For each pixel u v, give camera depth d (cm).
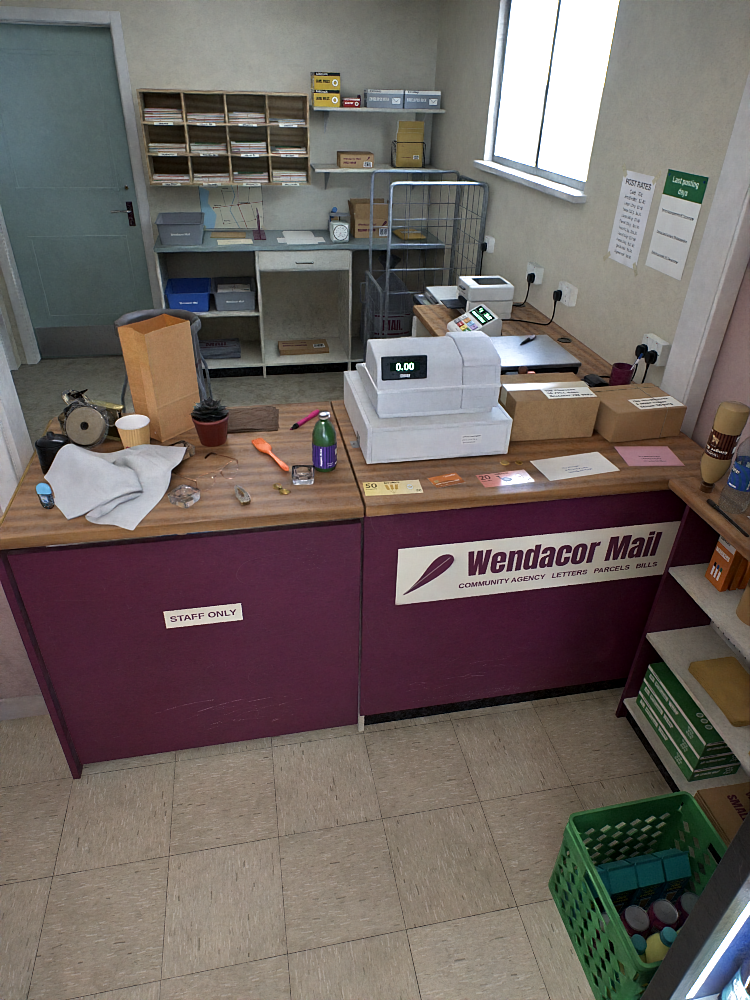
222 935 163.7
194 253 457.9
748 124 166.8
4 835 183.5
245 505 161.6
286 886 174.0
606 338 252.9
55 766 202.1
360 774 202.5
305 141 422.9
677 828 171.6
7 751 206.1
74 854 179.6
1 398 161.2
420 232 444.2
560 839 186.8
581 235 264.7
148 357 174.5
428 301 345.9
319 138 434.8
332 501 164.2
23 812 189.3
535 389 194.5
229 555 165.3
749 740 169.2
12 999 151.3
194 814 190.2
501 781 201.8
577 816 160.0
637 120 222.5
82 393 186.1
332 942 163.0
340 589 178.7
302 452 185.1
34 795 193.8
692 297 192.9
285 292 484.5
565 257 279.1
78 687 179.2
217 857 179.9
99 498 160.6
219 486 168.7
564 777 203.5
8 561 156.8
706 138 191.2
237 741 204.0
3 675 207.2
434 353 175.5
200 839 184.0
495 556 183.0
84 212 438.4
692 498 163.3
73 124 411.2
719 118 185.5
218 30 393.6
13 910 167.3
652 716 207.5
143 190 429.7
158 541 159.2
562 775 204.1
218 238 430.9
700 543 184.7
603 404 195.4
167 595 168.3
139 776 200.0
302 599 177.9
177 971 156.9
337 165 433.7
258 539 164.4
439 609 189.9
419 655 198.8
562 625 204.2
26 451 175.8
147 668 180.4
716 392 196.0
